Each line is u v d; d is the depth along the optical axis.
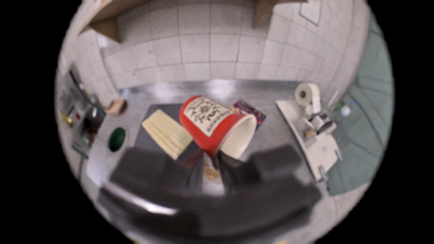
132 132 0.301
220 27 0.393
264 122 0.414
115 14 0.152
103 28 0.136
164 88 0.521
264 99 0.538
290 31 0.419
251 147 0.323
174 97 0.504
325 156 0.232
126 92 0.474
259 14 0.309
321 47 0.483
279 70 0.598
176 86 0.528
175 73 0.512
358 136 0.299
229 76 0.582
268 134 0.366
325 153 0.243
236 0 0.310
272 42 0.465
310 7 0.290
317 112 0.333
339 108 0.637
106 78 0.384
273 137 0.354
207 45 0.444
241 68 0.557
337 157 0.202
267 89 0.619
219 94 0.547
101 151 0.162
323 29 0.379
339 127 0.351
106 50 0.275
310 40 0.451
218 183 0.223
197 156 0.079
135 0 0.149
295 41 0.461
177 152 0.275
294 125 0.376
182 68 0.501
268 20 0.381
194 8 0.314
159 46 0.393
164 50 0.414
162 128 0.338
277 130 0.380
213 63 0.513
